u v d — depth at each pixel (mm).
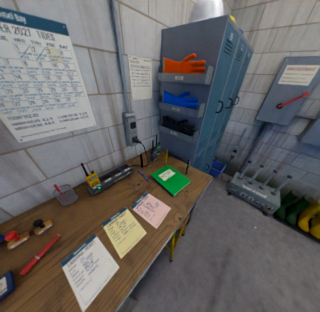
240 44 801
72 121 610
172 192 743
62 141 616
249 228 1424
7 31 371
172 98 862
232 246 1259
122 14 584
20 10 375
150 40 749
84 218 599
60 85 520
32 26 403
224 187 1961
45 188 644
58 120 565
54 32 445
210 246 1250
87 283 411
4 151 476
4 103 426
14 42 389
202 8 644
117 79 697
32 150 541
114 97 728
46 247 476
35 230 523
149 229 573
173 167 982
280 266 1132
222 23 570
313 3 978
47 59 461
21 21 382
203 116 835
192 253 1191
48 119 536
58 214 608
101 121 728
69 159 678
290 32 1120
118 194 732
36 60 441
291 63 1098
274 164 1667
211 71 664
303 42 1096
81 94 592
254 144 1665
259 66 1359
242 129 1751
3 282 387
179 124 926
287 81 1162
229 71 851
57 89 518
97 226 571
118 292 398
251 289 996
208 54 662
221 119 1237
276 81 1212
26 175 560
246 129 1716
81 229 556
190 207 684
